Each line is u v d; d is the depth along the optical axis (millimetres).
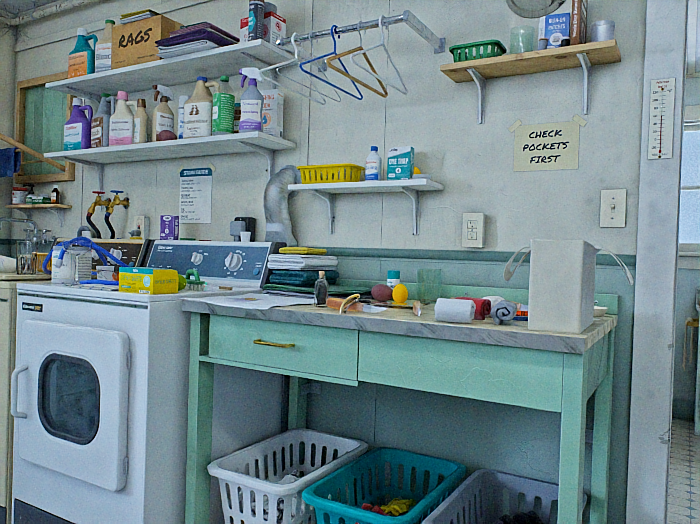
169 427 1777
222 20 2551
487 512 1794
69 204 3104
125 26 2541
